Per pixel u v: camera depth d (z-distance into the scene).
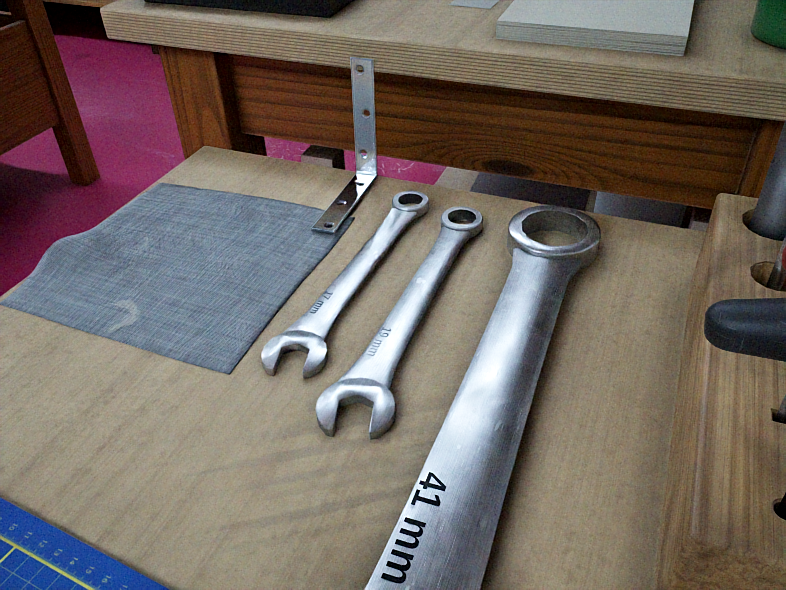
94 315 0.457
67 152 2.191
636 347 0.420
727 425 0.278
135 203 0.570
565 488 0.342
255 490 0.346
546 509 0.333
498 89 0.624
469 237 0.512
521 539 0.321
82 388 0.406
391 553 0.304
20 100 1.972
